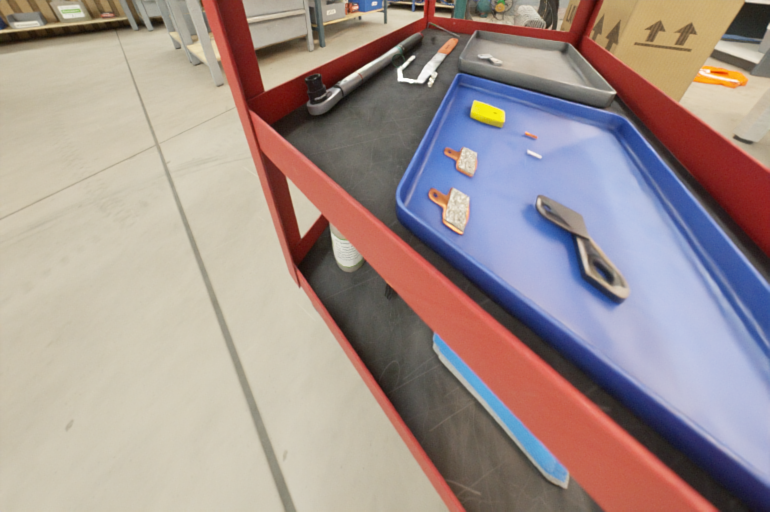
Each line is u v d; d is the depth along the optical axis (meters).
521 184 0.170
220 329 0.350
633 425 0.080
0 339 0.339
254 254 0.444
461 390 0.237
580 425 0.064
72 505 0.233
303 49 1.704
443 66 0.402
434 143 0.212
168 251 0.448
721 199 0.159
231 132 0.792
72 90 1.082
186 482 0.244
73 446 0.262
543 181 0.173
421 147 0.183
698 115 0.896
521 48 0.497
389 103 0.284
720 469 0.067
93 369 0.313
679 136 0.202
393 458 0.256
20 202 0.545
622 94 0.297
